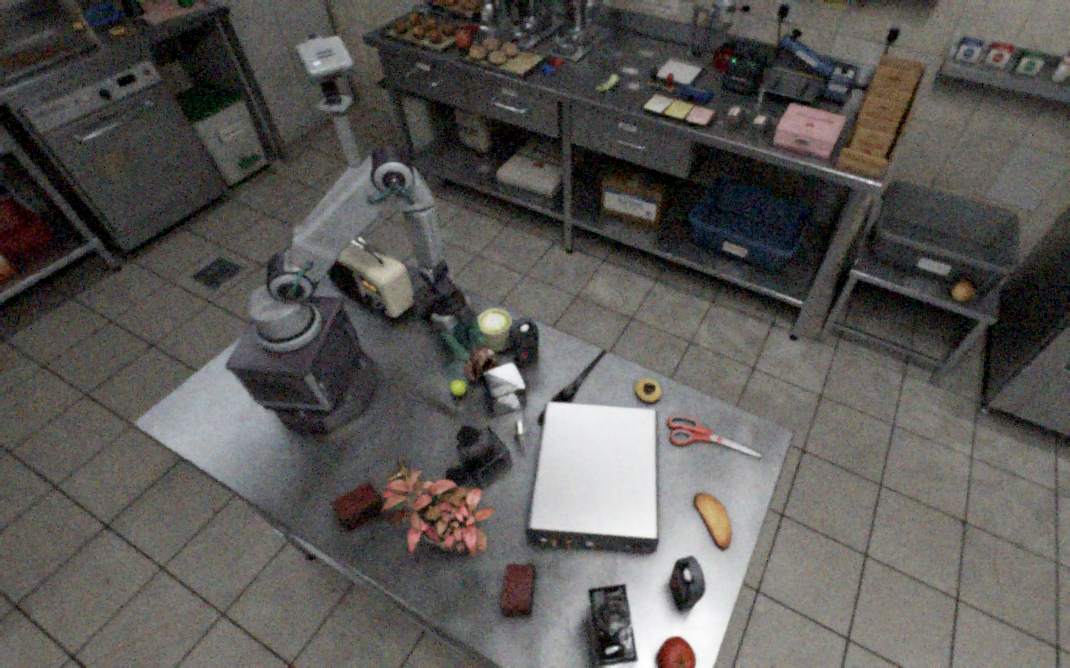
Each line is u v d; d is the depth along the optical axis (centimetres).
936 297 216.1
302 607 183.6
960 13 203.3
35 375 241.0
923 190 235.5
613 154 236.3
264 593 186.2
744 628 181.7
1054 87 188.5
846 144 201.0
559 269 288.8
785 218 271.7
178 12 270.3
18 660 172.8
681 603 98.4
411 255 293.8
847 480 215.7
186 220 308.0
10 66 231.5
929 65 218.5
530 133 328.4
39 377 240.4
